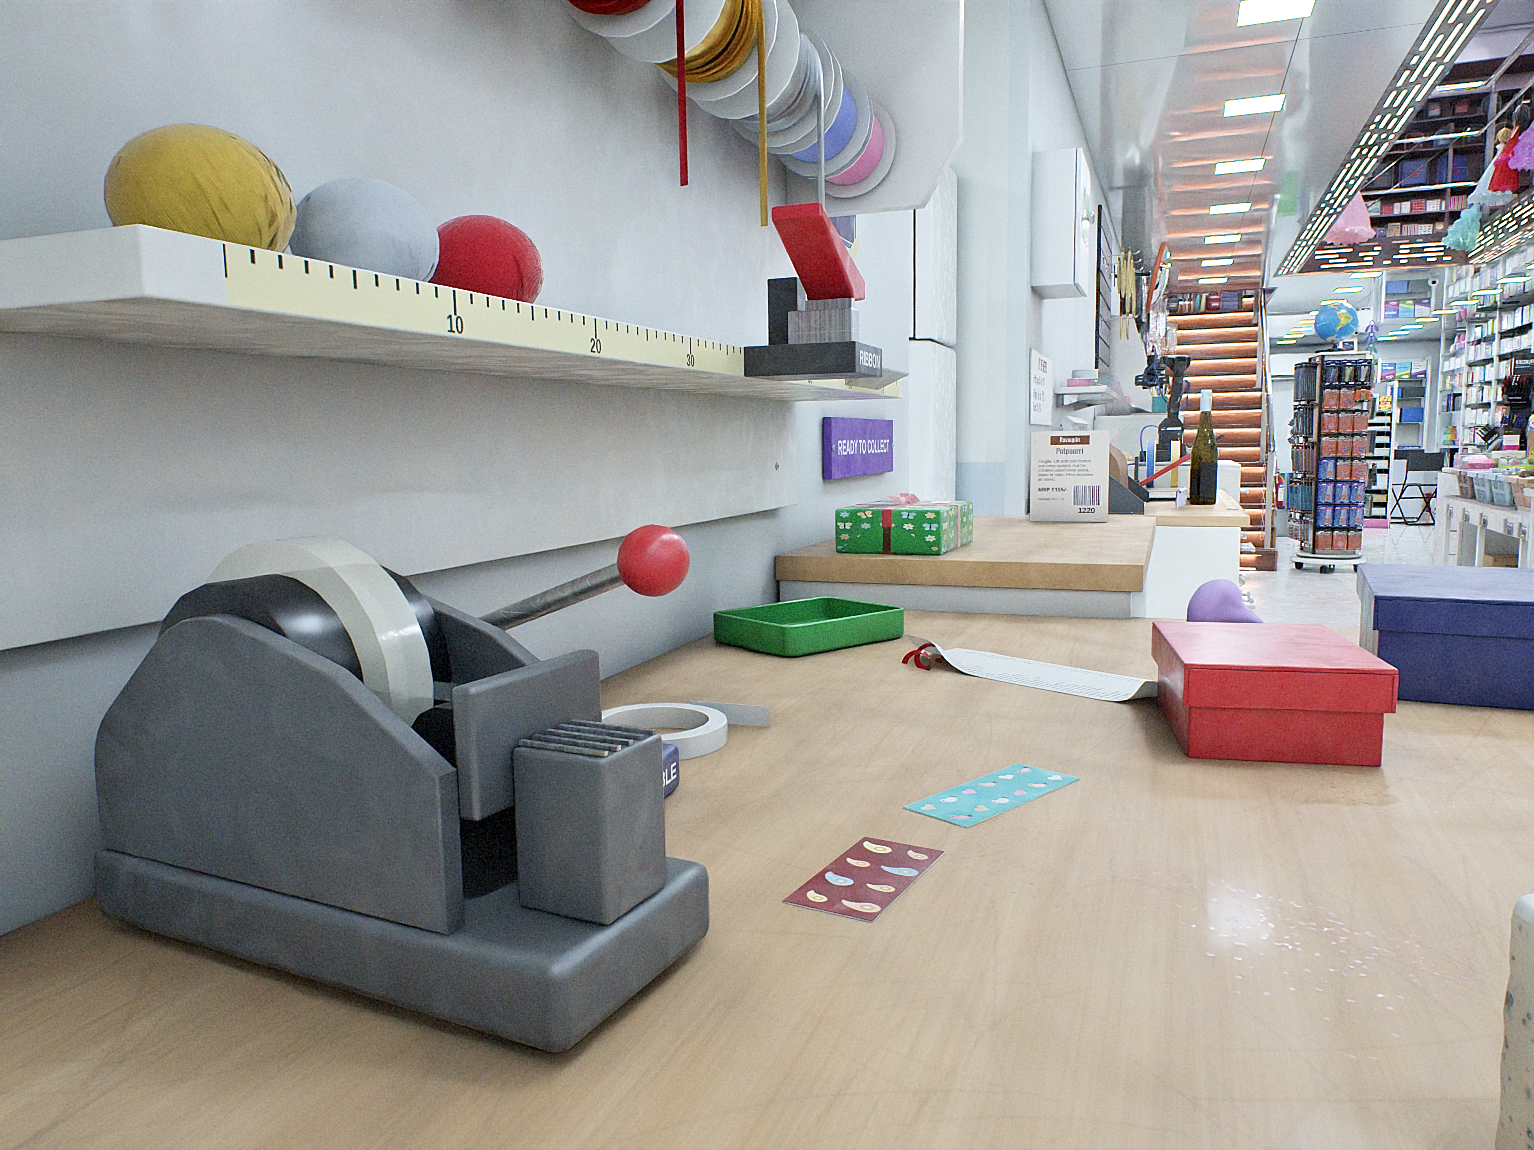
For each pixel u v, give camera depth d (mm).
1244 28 3144
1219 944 344
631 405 739
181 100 401
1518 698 625
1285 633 607
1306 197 5414
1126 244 6660
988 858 417
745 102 732
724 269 882
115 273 271
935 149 959
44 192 354
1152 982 320
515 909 309
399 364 501
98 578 376
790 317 635
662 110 770
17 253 283
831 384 801
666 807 481
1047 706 651
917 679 730
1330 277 8221
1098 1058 282
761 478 975
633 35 628
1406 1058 279
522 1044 293
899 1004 310
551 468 646
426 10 529
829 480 1232
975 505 2862
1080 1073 275
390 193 403
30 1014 313
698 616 902
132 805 351
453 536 560
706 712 602
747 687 714
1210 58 3390
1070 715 629
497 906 311
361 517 497
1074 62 3406
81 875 394
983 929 357
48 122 355
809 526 1169
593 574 358
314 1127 258
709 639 891
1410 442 14253
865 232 1343
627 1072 279
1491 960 330
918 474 2573
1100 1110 260
